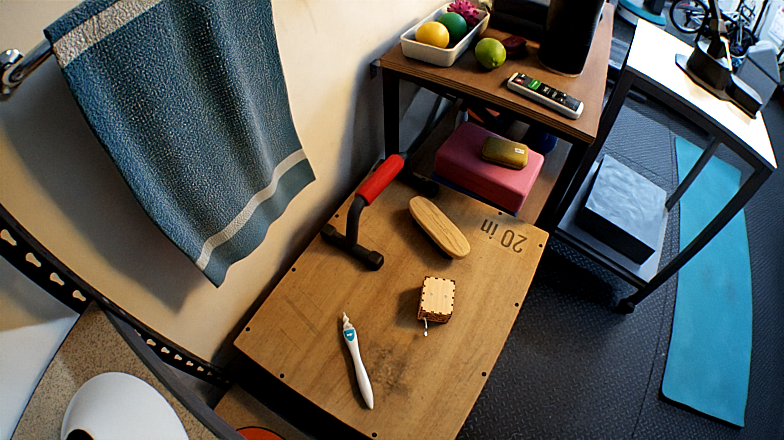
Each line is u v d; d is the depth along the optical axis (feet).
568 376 3.591
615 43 7.362
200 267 1.331
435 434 1.643
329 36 1.766
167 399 0.786
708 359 3.427
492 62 1.877
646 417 3.174
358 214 2.021
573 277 4.299
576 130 1.712
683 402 3.101
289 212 2.227
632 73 2.124
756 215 4.835
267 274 2.288
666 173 5.375
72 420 0.592
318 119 2.061
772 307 3.697
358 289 2.115
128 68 0.714
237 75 1.058
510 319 1.991
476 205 2.448
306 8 1.504
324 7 1.606
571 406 3.387
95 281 1.082
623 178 3.871
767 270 4.114
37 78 0.597
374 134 2.801
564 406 3.396
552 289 4.218
